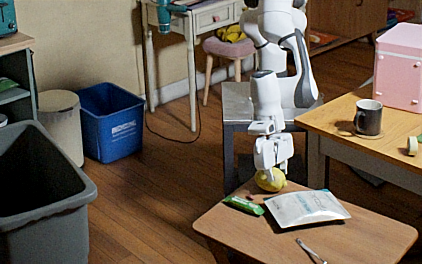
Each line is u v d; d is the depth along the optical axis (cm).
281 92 202.4
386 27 517.4
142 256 280.1
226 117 256.8
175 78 428.2
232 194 200.9
